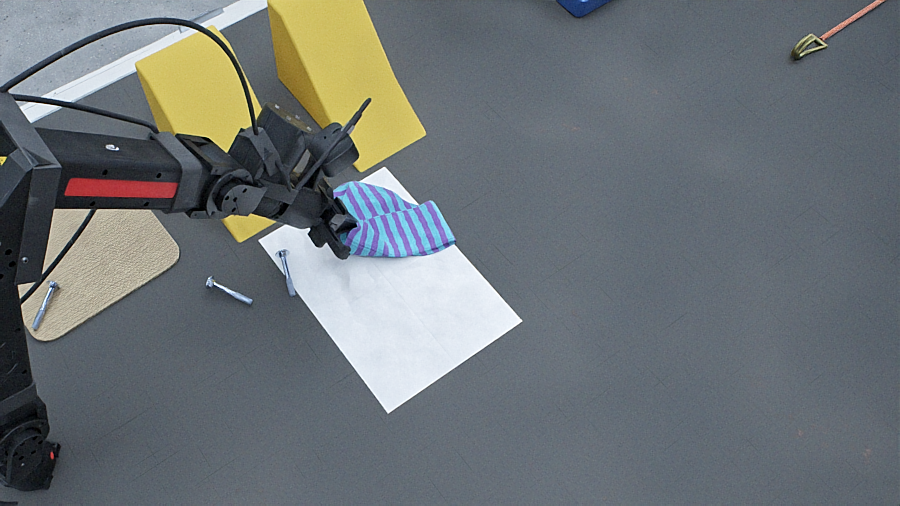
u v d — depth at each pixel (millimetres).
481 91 1093
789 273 948
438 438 856
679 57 1118
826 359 894
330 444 855
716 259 958
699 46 1127
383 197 984
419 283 948
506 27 1151
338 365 899
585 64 1114
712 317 921
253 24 1161
